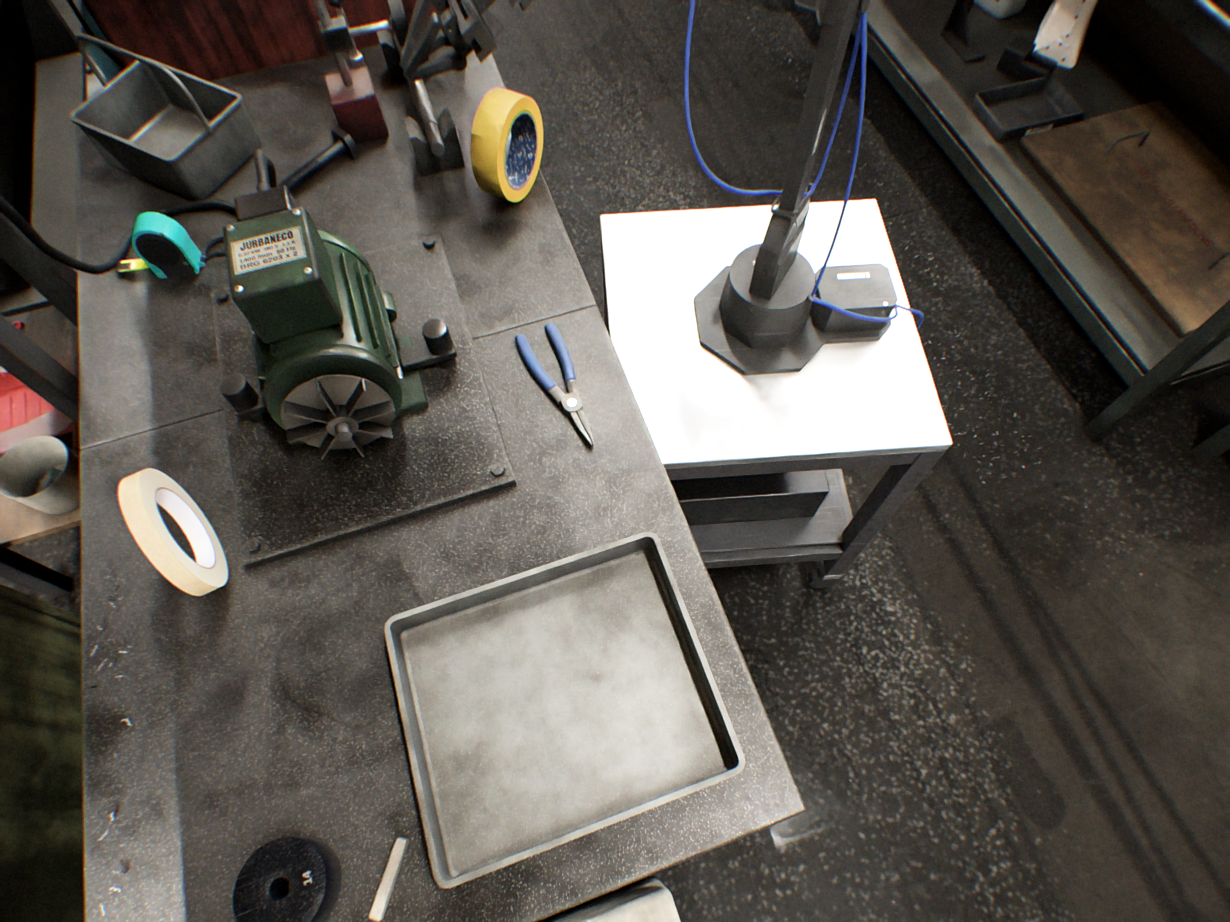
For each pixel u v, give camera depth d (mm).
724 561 1208
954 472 1518
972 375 1626
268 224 526
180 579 534
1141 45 1789
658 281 991
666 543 624
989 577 1415
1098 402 1593
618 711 561
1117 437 1554
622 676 573
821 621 1378
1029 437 1554
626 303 974
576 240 1810
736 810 531
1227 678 1328
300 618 596
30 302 887
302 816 531
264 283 501
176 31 878
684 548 622
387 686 572
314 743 553
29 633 695
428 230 787
